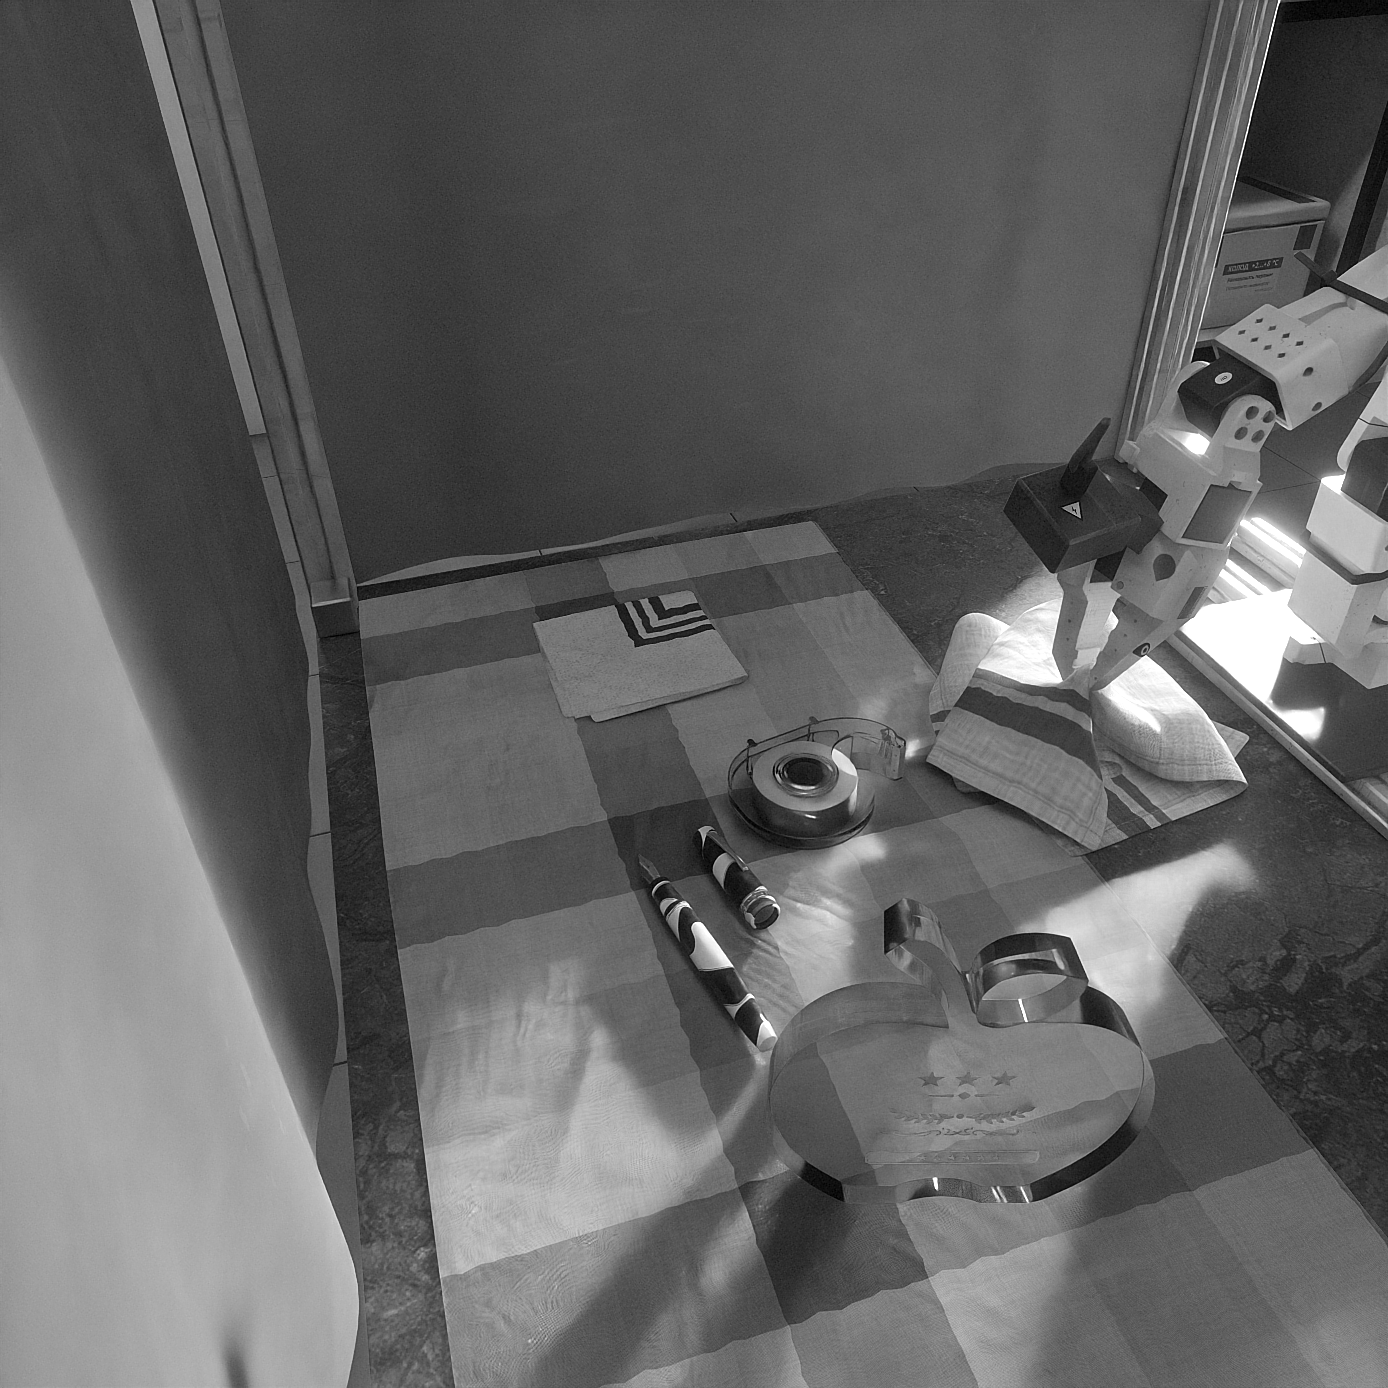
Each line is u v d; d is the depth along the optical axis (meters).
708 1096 0.488
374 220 0.702
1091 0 0.749
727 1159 0.465
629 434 0.829
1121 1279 0.424
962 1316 0.415
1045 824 0.610
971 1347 0.406
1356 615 0.620
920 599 0.790
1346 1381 0.395
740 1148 0.469
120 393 0.337
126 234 0.451
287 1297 0.347
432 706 0.707
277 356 0.694
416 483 0.808
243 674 0.524
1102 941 0.549
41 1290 0.169
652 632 0.757
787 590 0.802
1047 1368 0.400
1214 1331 0.409
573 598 0.801
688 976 0.539
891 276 0.816
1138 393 0.907
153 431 0.373
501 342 0.759
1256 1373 0.397
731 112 0.723
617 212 0.738
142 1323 0.214
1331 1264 0.426
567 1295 0.424
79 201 0.336
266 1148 0.334
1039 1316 0.414
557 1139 0.474
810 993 0.529
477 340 0.755
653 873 0.577
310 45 0.640
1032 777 0.608
